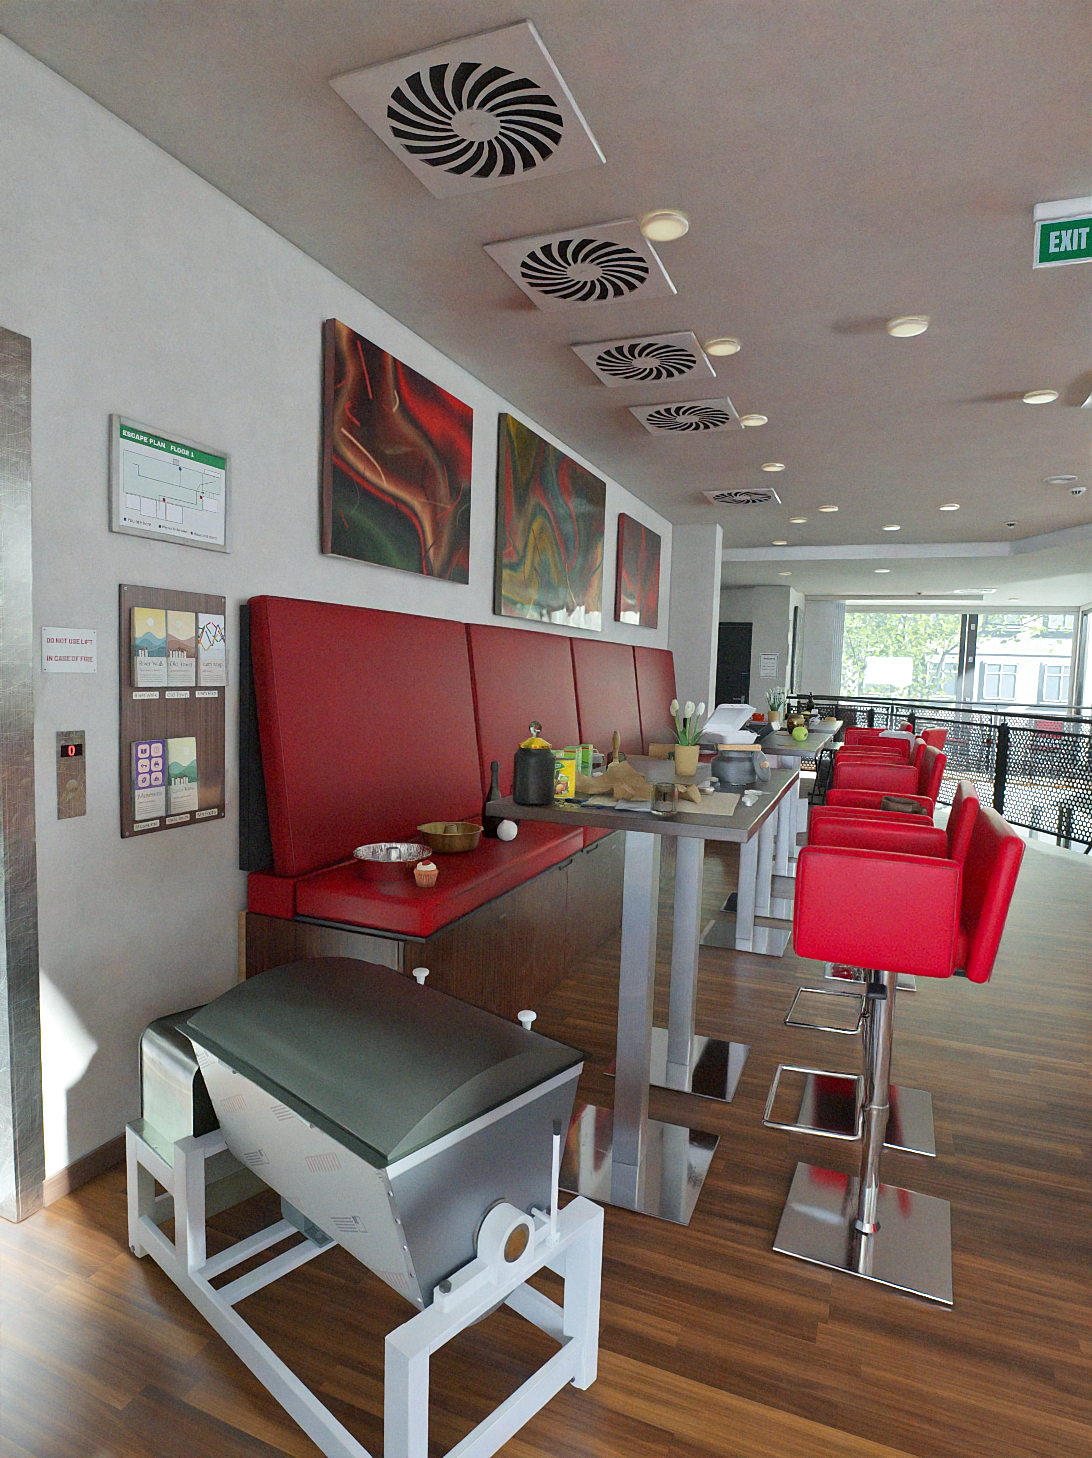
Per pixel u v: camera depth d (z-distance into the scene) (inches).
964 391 148.99
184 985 95.03
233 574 98.49
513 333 130.74
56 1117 80.28
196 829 95.46
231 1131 64.95
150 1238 70.36
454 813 137.15
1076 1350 65.49
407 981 70.76
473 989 110.66
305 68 72.45
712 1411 59.48
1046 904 202.37
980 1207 83.95
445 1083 51.83
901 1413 59.54
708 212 93.99
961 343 127.74
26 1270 70.69
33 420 74.00
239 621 99.91
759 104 75.37
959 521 270.34
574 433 185.67
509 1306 69.16
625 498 241.79
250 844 101.61
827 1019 130.43
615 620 237.86
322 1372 61.77
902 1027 128.07
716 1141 94.43
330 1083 53.72
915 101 73.93
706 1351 64.98
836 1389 61.59
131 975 87.94
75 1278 70.09
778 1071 87.22
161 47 70.05
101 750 82.95
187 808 92.10
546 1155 58.77
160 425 87.15
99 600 81.68
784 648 434.65
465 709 143.65
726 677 462.37
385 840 117.92
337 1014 61.10
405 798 123.45
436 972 100.74
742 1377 62.55
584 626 209.11
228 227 93.98
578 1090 106.01
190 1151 65.20
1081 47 66.23
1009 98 72.82
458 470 143.80
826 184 87.53
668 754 225.35
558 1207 82.48
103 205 78.90
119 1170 85.56
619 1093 89.28
